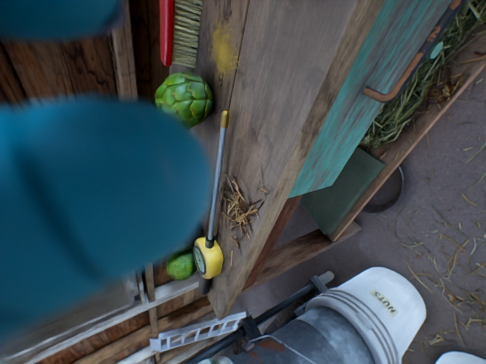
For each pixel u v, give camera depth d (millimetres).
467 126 678
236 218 421
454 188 730
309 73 228
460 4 204
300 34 228
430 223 803
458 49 494
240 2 296
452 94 529
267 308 1923
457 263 764
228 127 388
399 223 890
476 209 698
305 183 372
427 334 889
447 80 534
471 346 784
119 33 494
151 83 679
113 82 623
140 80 656
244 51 310
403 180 848
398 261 922
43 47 516
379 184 711
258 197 352
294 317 1285
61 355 1489
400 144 639
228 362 594
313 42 218
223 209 472
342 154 373
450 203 746
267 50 272
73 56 548
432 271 829
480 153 667
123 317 1400
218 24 350
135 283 1211
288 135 271
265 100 293
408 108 565
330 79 221
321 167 364
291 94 254
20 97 550
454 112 695
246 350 647
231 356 636
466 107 673
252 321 937
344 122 310
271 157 306
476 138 668
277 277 1700
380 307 769
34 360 1194
